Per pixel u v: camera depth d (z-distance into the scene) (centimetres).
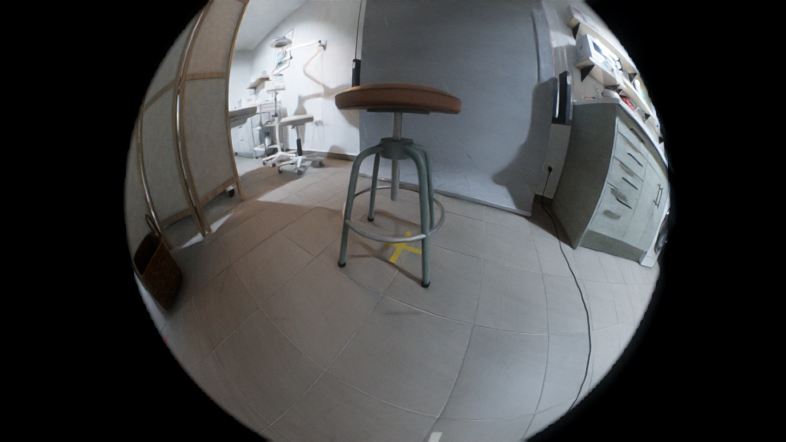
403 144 45.1
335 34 116.6
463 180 108.3
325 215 86.0
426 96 28.9
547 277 48.3
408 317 41.9
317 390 18.8
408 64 90.3
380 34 84.7
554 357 18.3
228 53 39.5
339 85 144.2
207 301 26.5
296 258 58.0
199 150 47.1
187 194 41.3
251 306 34.7
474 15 54.2
